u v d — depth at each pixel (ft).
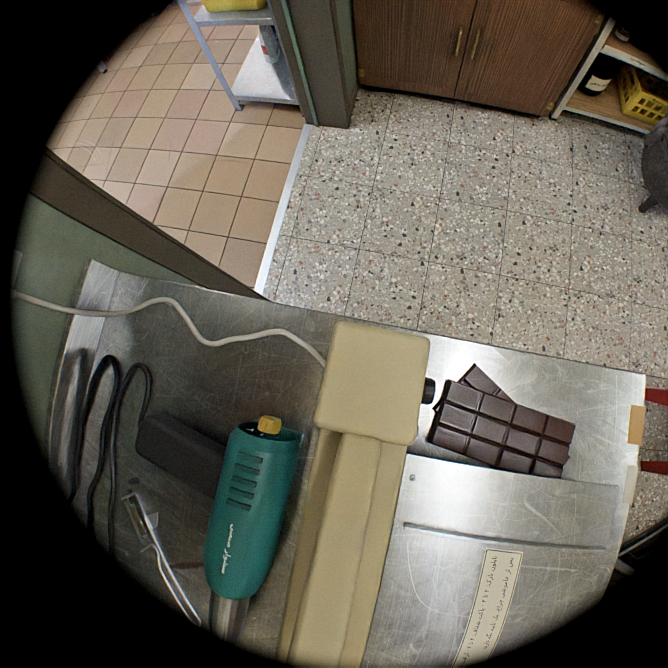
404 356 0.817
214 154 4.809
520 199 4.542
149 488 1.109
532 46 3.529
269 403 1.172
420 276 4.330
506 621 0.810
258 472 0.897
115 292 1.274
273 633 0.992
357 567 0.617
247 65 4.780
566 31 3.194
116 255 1.297
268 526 0.911
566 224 4.452
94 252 1.178
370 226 4.493
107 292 1.237
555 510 0.880
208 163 4.772
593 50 3.500
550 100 4.251
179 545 1.064
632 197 4.535
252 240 4.486
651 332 4.107
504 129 4.798
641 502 3.644
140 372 1.202
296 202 4.593
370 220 4.512
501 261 4.364
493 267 4.337
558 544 0.858
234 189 4.662
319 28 3.232
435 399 1.165
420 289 4.293
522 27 3.323
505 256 4.367
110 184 4.762
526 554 0.855
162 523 1.082
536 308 4.211
